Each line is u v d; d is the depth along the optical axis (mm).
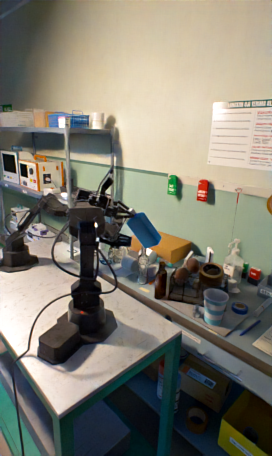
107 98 1908
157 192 1764
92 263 832
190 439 1246
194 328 1050
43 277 1302
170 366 1011
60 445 707
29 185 2176
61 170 2178
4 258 1367
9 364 1535
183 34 1432
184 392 1472
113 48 1781
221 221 1492
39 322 996
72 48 2059
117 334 949
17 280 1269
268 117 1229
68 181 1720
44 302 1113
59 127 1689
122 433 1201
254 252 1399
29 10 2347
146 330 973
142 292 1239
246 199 1374
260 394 925
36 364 817
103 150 2045
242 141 1328
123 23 1686
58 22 2112
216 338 988
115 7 1704
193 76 1439
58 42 2160
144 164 1793
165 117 1609
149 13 1546
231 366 984
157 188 1757
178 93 1520
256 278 1314
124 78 1767
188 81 1464
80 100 2114
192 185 1574
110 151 1994
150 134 1711
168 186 1634
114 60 1795
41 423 1231
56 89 2302
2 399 1446
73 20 1991
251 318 1086
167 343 943
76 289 904
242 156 1342
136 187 1884
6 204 3558
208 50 1358
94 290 928
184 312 1102
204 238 1588
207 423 1317
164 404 1080
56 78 2272
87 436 1185
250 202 1363
